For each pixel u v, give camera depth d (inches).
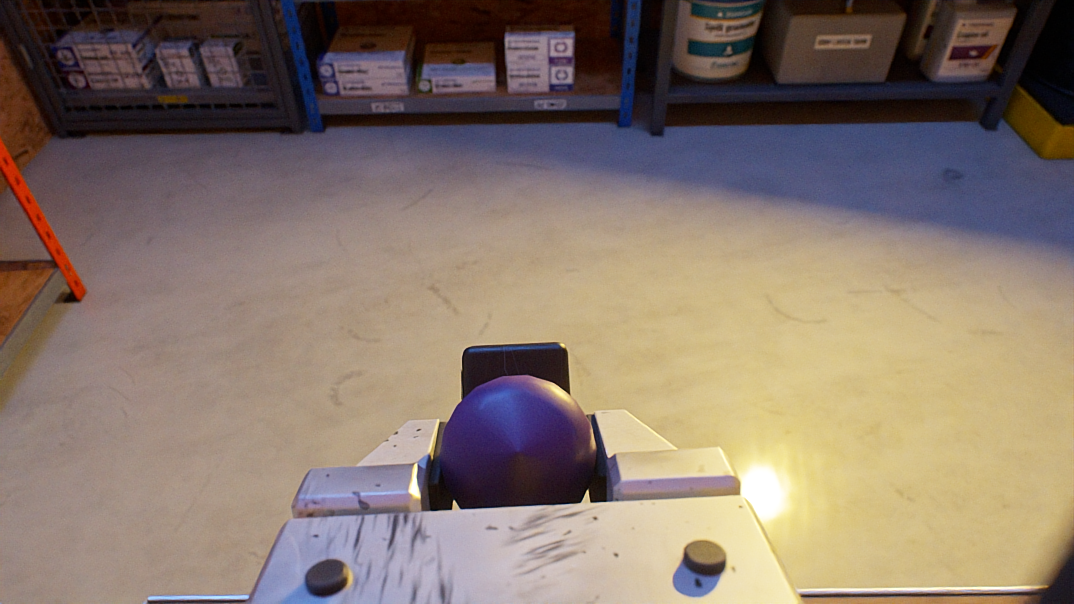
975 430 59.83
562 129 95.54
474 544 4.31
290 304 72.30
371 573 4.12
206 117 94.16
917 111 97.17
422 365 66.13
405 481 5.06
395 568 4.15
